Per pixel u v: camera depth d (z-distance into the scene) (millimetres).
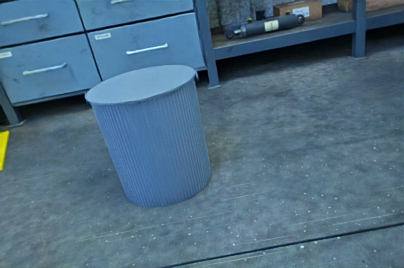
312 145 1176
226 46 1817
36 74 1786
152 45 1762
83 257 889
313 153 1130
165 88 906
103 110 905
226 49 1823
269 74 1941
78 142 1563
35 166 1420
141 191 1006
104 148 1456
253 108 1551
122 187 1154
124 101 864
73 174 1299
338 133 1217
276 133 1299
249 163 1145
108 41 1739
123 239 922
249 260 782
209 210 964
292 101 1542
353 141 1152
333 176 1002
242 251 810
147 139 914
